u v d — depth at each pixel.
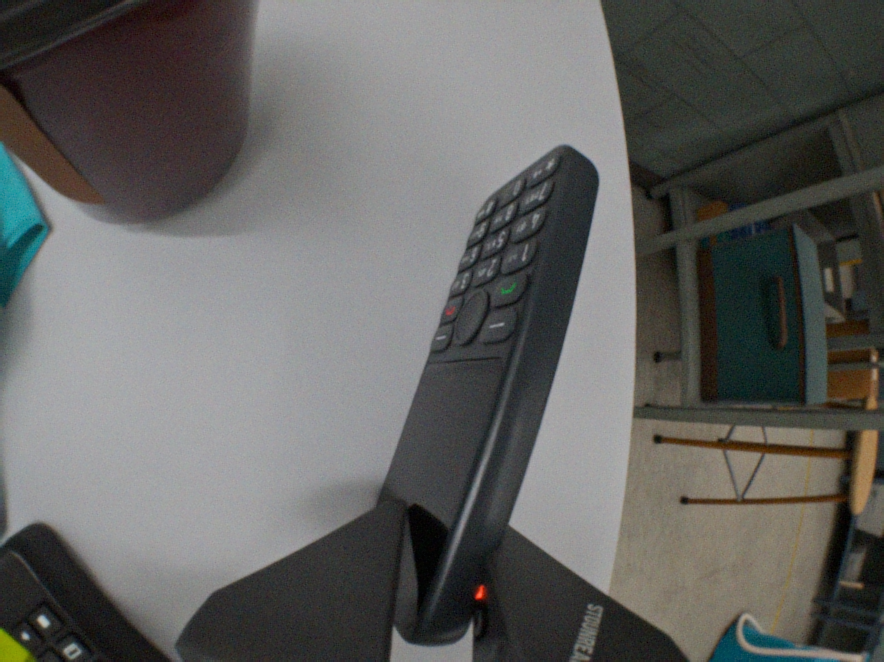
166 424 0.097
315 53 0.120
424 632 0.070
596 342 0.156
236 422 0.105
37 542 0.067
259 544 0.104
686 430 1.263
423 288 0.129
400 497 0.103
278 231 0.113
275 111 0.114
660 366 1.220
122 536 0.088
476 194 0.139
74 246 0.088
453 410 0.095
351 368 0.119
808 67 0.515
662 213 1.293
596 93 0.172
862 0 0.267
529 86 0.155
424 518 0.086
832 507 2.155
